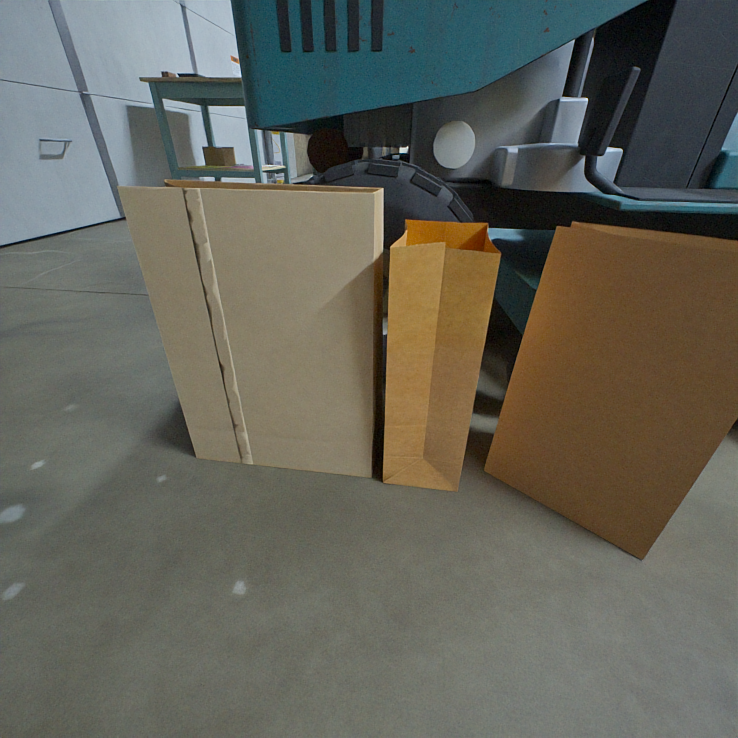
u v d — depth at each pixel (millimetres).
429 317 377
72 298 1093
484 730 295
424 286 358
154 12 2338
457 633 353
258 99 607
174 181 438
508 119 685
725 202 504
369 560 415
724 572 409
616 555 424
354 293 384
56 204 1804
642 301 340
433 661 334
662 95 613
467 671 328
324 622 360
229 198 351
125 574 397
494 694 314
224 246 374
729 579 402
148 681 319
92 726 293
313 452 507
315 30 552
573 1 506
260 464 533
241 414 487
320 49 563
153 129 2406
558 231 371
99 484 501
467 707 307
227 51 3198
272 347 428
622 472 403
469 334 378
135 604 371
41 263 1401
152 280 404
